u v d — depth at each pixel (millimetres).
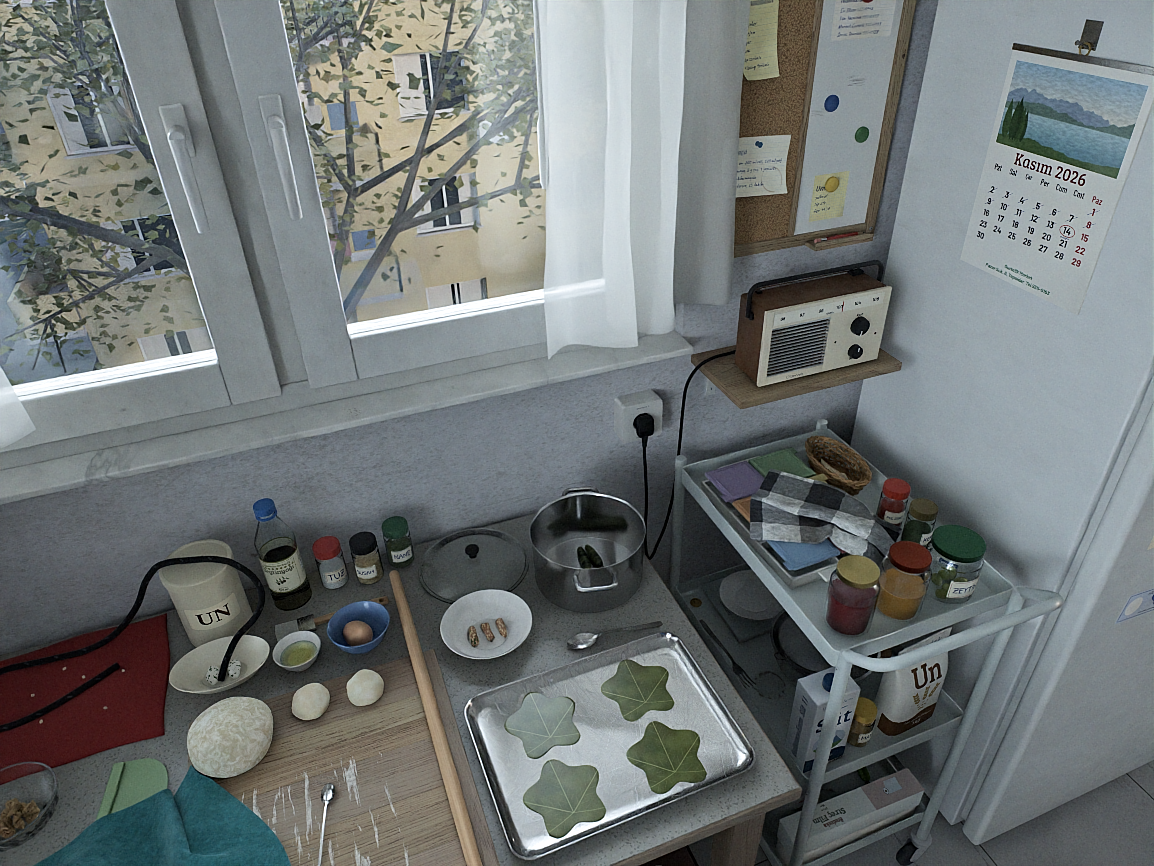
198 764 1073
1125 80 1037
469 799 1058
